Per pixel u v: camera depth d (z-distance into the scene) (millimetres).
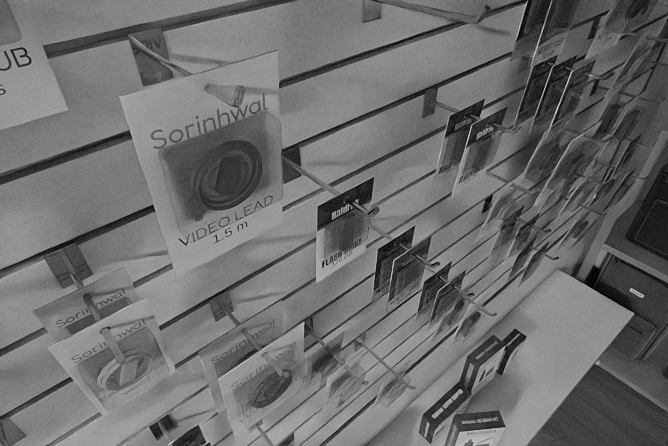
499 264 1200
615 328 1568
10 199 333
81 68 321
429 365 1306
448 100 651
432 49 570
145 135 280
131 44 333
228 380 468
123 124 360
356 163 582
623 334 1853
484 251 1071
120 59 335
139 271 441
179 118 289
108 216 391
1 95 232
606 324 1581
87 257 397
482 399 1376
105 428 519
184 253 366
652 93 1441
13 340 390
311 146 513
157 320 489
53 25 298
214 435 682
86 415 489
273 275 584
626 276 1783
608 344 1519
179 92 278
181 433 623
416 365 1152
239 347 532
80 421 488
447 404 1257
